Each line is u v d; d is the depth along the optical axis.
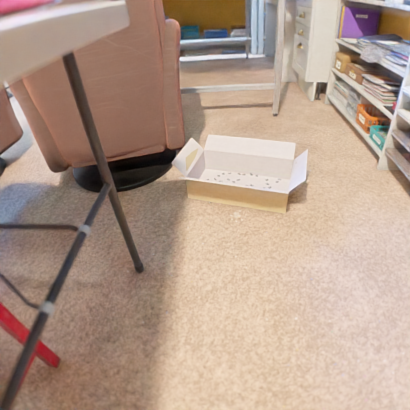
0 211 1.221
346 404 0.566
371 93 1.328
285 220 1.051
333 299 0.782
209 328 0.747
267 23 3.022
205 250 0.965
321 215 1.058
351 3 1.501
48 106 0.981
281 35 1.482
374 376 0.604
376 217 1.026
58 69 0.893
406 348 0.643
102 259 0.962
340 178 1.235
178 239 1.014
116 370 0.670
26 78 0.897
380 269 0.844
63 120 1.034
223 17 3.599
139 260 0.879
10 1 0.296
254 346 0.699
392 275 0.821
